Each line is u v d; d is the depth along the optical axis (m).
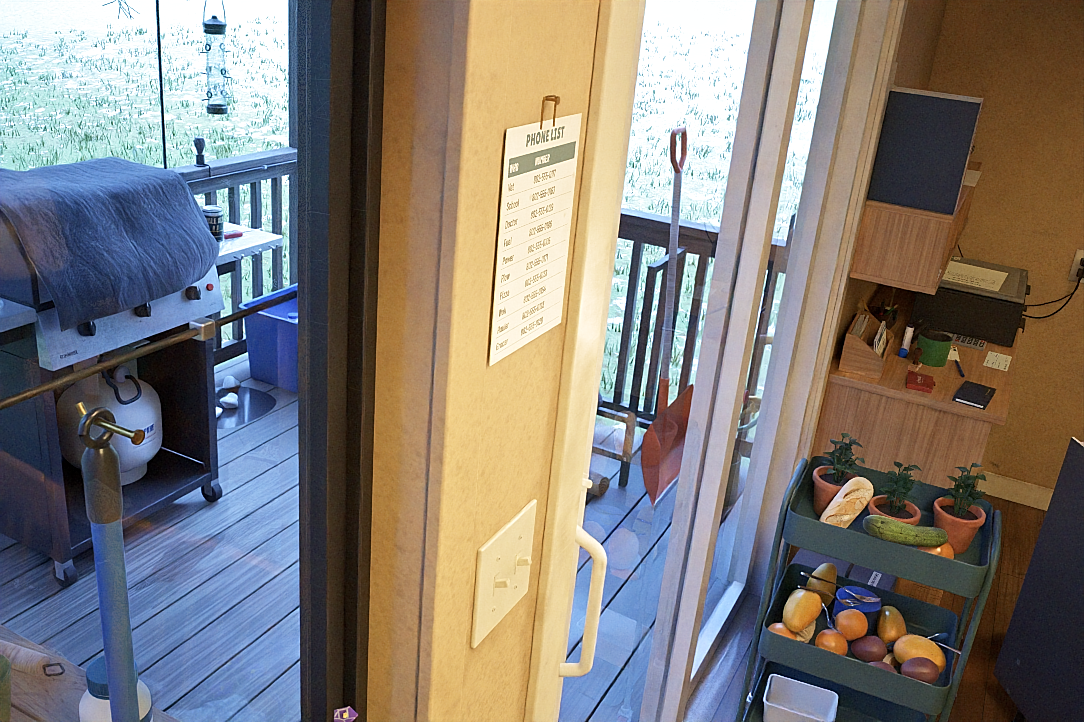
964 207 3.291
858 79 2.470
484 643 1.002
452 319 0.741
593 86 0.893
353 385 0.769
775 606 2.317
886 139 2.603
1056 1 3.242
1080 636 2.301
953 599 3.142
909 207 2.622
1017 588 3.232
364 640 0.888
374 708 0.922
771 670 2.512
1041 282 3.525
